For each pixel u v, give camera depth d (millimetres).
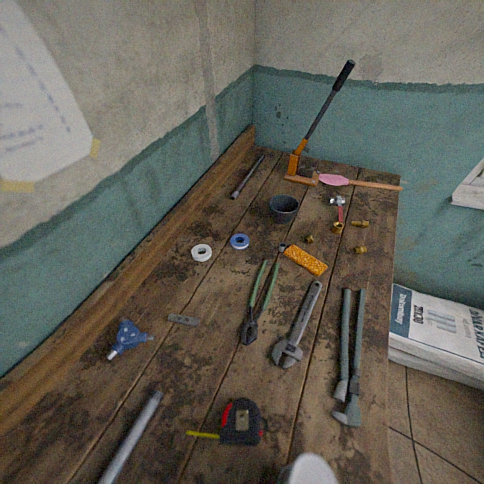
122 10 499
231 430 487
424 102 948
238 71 932
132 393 547
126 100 536
